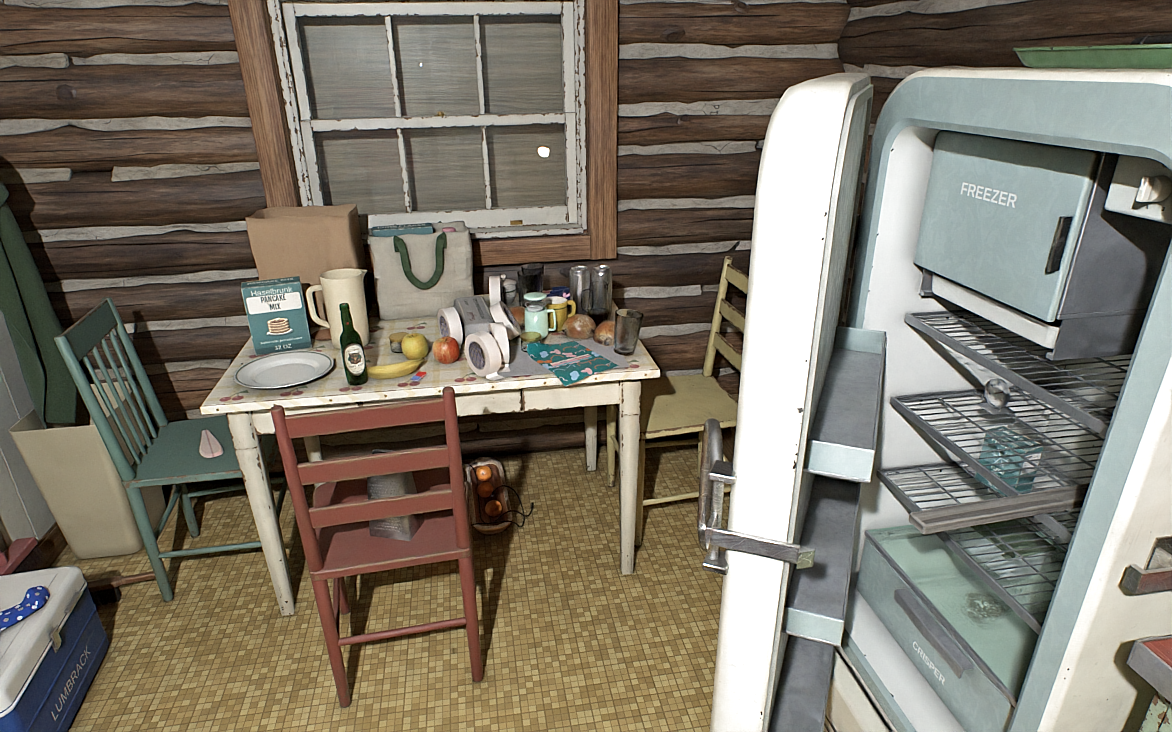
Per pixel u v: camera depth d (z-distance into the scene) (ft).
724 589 3.400
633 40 8.024
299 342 7.063
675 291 9.402
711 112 8.488
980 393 4.991
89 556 8.021
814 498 4.849
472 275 7.964
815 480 5.054
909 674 4.887
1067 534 3.532
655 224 8.902
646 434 7.490
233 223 8.164
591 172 8.365
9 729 5.249
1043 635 3.330
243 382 6.215
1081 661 3.194
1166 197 2.871
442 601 7.332
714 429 3.306
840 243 3.593
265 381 6.352
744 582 3.262
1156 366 2.664
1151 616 3.143
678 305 9.421
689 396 8.262
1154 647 2.719
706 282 9.382
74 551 7.966
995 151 3.741
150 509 8.438
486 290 8.905
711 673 6.429
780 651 4.217
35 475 7.465
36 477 7.477
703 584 7.516
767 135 2.641
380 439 9.547
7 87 7.185
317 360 6.678
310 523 5.296
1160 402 2.668
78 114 7.428
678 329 9.607
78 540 7.903
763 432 2.929
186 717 6.068
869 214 4.461
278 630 6.983
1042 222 3.477
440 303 7.900
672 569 7.744
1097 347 3.612
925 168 4.319
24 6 6.989
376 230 7.734
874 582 5.368
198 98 7.491
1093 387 3.643
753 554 3.183
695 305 9.462
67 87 7.248
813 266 2.590
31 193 7.618
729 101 8.468
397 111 8.080
